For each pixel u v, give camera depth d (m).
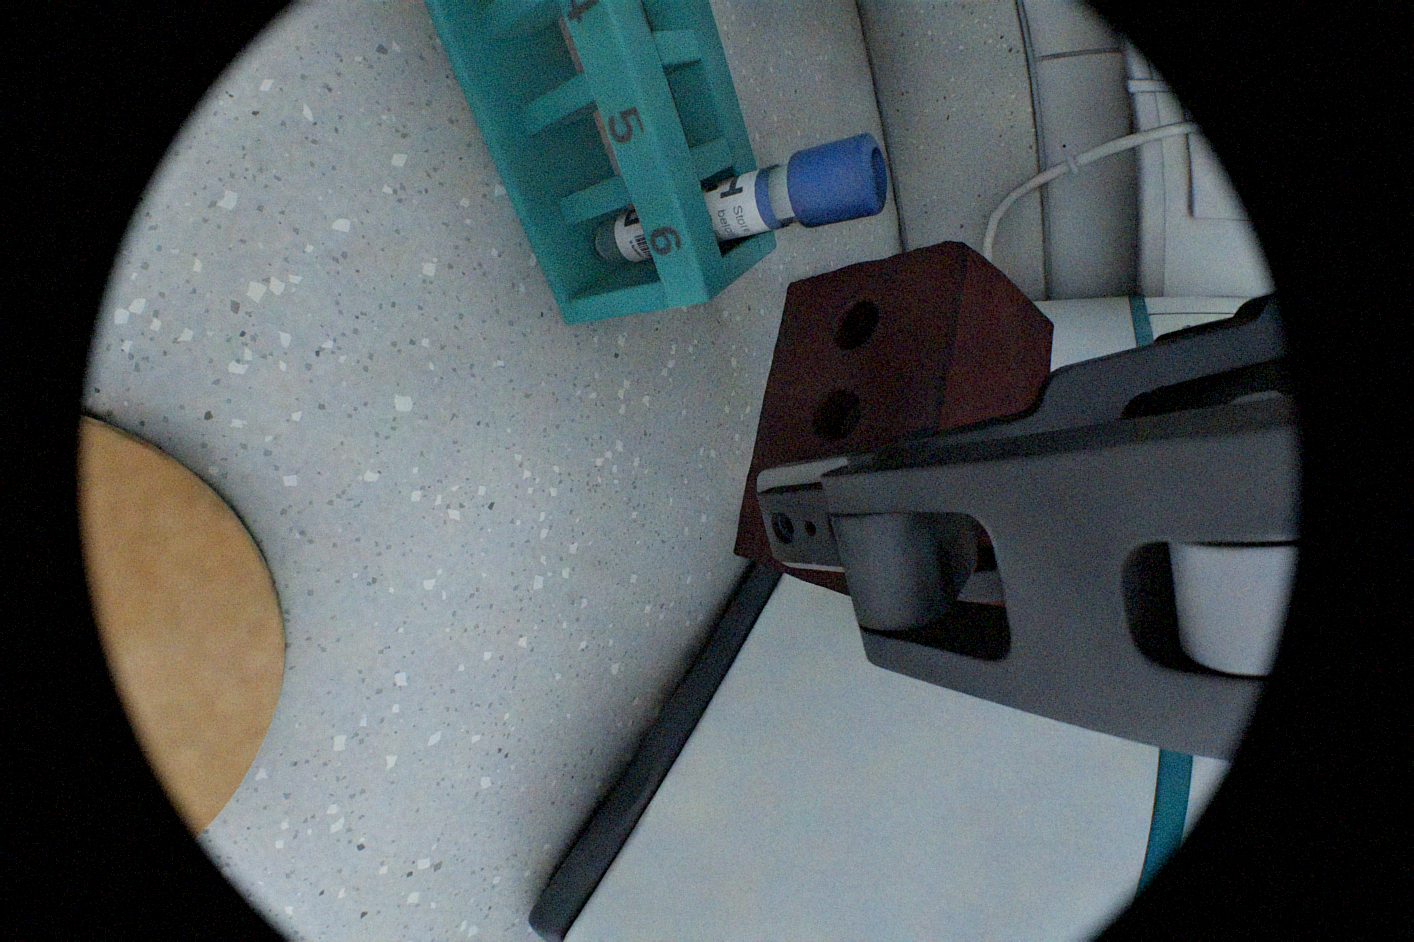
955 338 0.103
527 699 0.147
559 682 0.156
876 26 0.319
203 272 0.082
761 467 0.140
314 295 0.099
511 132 0.126
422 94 0.111
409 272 0.114
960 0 0.285
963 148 0.339
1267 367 0.052
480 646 0.134
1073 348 0.280
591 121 0.146
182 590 0.077
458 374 0.125
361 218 0.104
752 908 0.125
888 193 0.369
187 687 0.077
